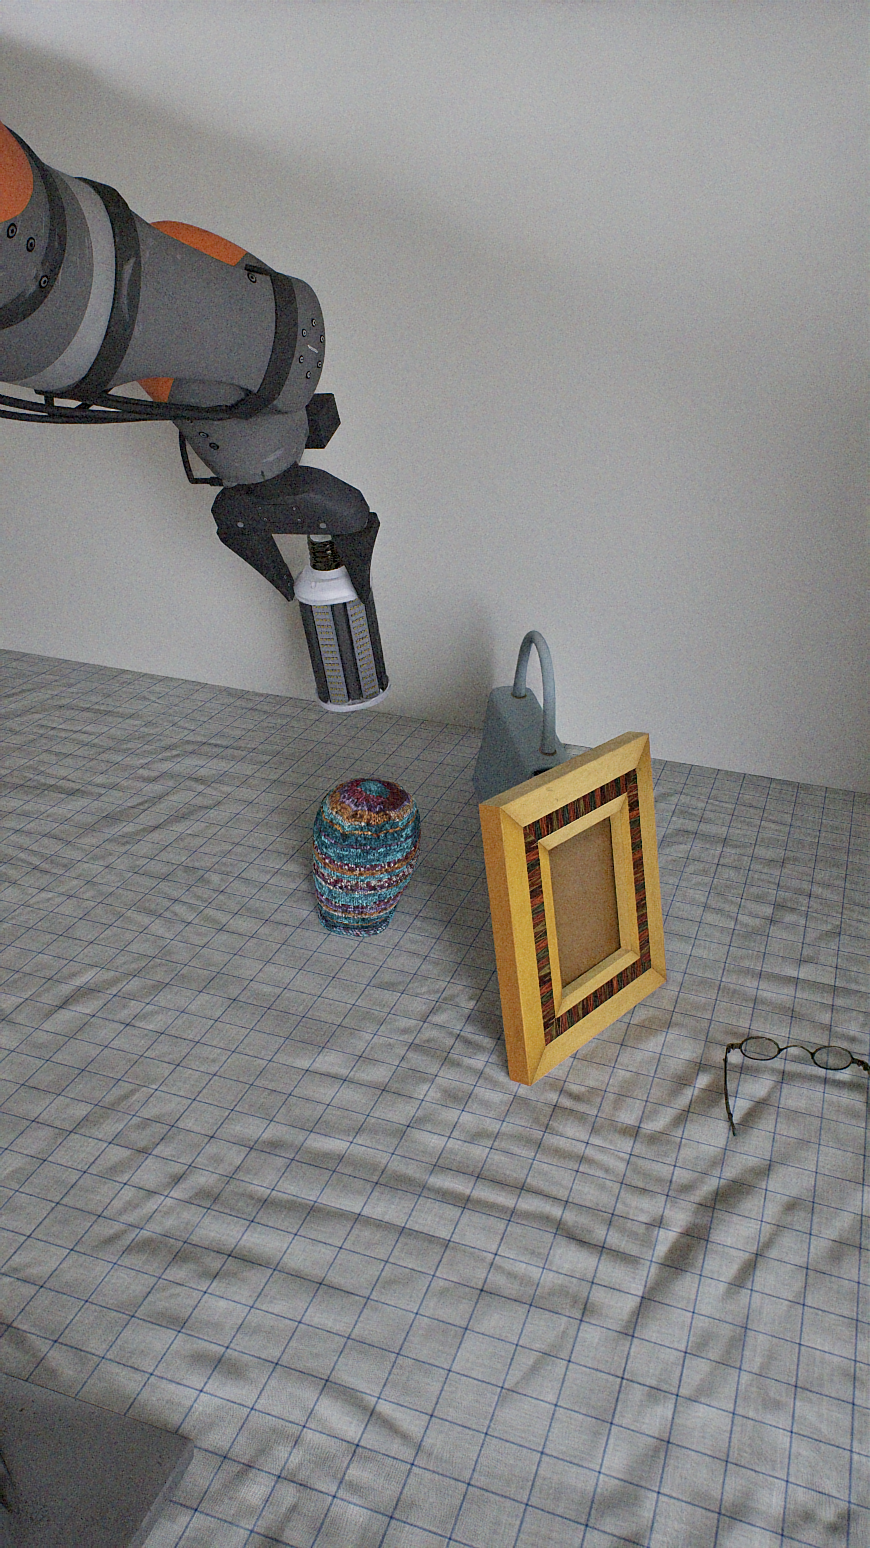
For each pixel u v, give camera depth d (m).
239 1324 0.726
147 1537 0.609
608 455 1.377
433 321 1.385
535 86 1.265
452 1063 0.951
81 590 1.670
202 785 1.376
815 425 1.298
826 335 1.263
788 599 1.373
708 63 1.209
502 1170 0.848
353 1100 0.907
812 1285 0.770
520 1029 0.912
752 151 1.224
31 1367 0.695
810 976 1.080
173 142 1.405
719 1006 1.033
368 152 1.341
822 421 1.294
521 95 1.272
